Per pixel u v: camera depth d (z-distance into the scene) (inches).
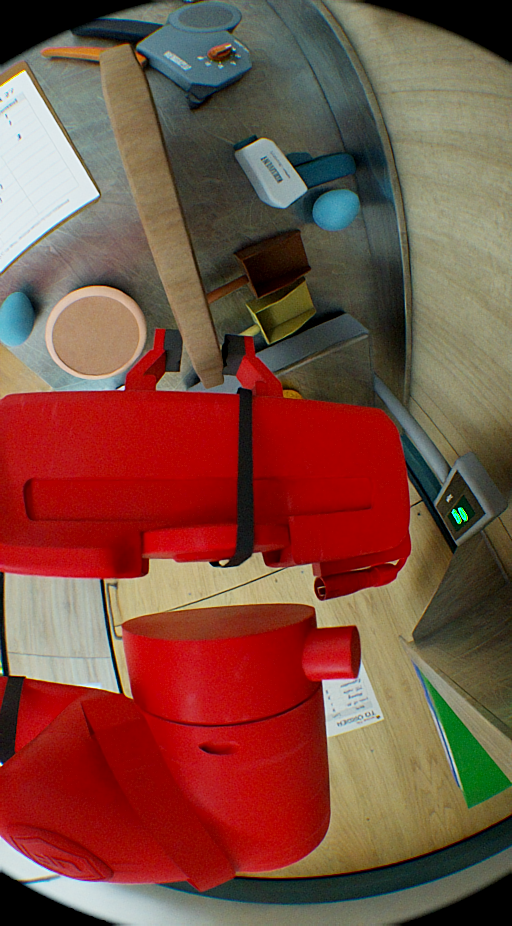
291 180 9.47
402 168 7.73
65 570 2.82
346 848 10.65
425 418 22.58
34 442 3.52
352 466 4.98
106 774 2.22
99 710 2.51
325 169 9.27
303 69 4.16
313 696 3.03
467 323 11.63
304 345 17.93
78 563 2.88
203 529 3.38
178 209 2.61
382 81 3.23
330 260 15.24
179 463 4.11
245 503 3.70
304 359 16.75
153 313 15.09
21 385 45.42
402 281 14.07
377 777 15.88
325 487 4.79
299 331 19.31
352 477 5.02
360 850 9.88
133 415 4.13
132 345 14.59
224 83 4.34
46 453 3.53
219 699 2.50
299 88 5.40
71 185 7.27
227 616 4.21
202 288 3.68
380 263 14.92
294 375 17.19
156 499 3.93
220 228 12.14
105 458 3.80
